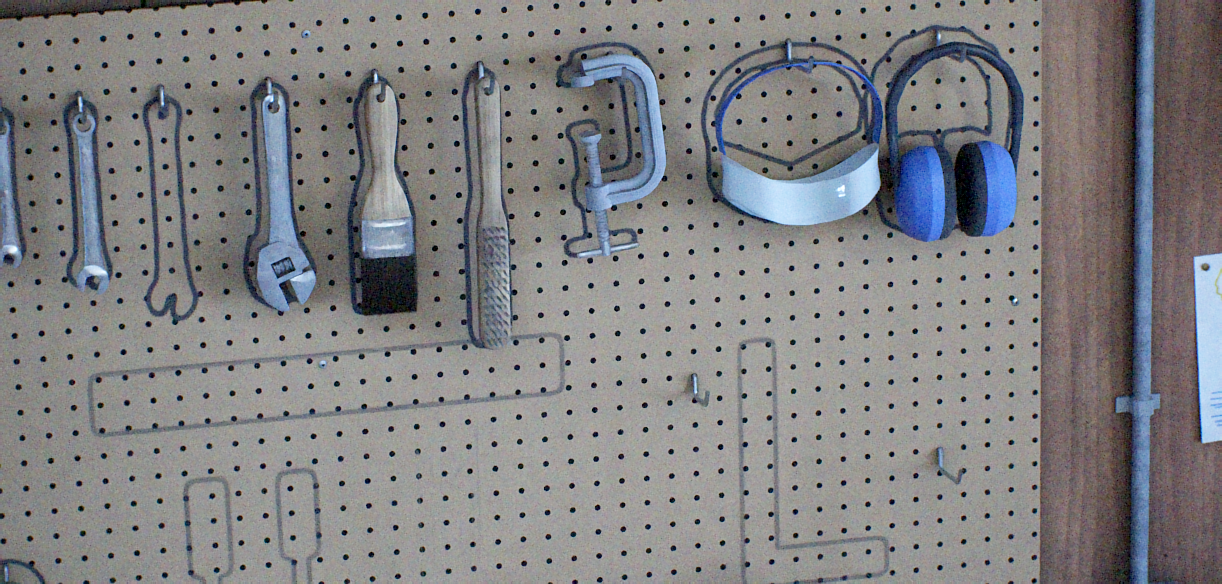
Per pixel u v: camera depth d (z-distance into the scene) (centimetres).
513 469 349.1
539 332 346.2
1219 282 363.3
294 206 337.7
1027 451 360.6
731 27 342.6
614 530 353.0
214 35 332.0
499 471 348.9
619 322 347.7
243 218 337.0
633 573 354.6
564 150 342.1
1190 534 369.9
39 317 335.1
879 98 342.4
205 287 337.8
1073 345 361.7
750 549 356.7
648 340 348.8
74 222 333.5
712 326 349.9
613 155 343.3
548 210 343.3
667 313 348.5
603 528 352.7
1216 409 366.6
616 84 341.6
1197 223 361.2
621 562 354.0
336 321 341.5
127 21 329.9
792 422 354.2
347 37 334.8
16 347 335.3
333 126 336.6
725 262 348.5
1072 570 368.1
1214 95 358.1
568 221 344.0
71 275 334.7
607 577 354.1
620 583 354.6
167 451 341.1
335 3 333.7
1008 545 362.8
